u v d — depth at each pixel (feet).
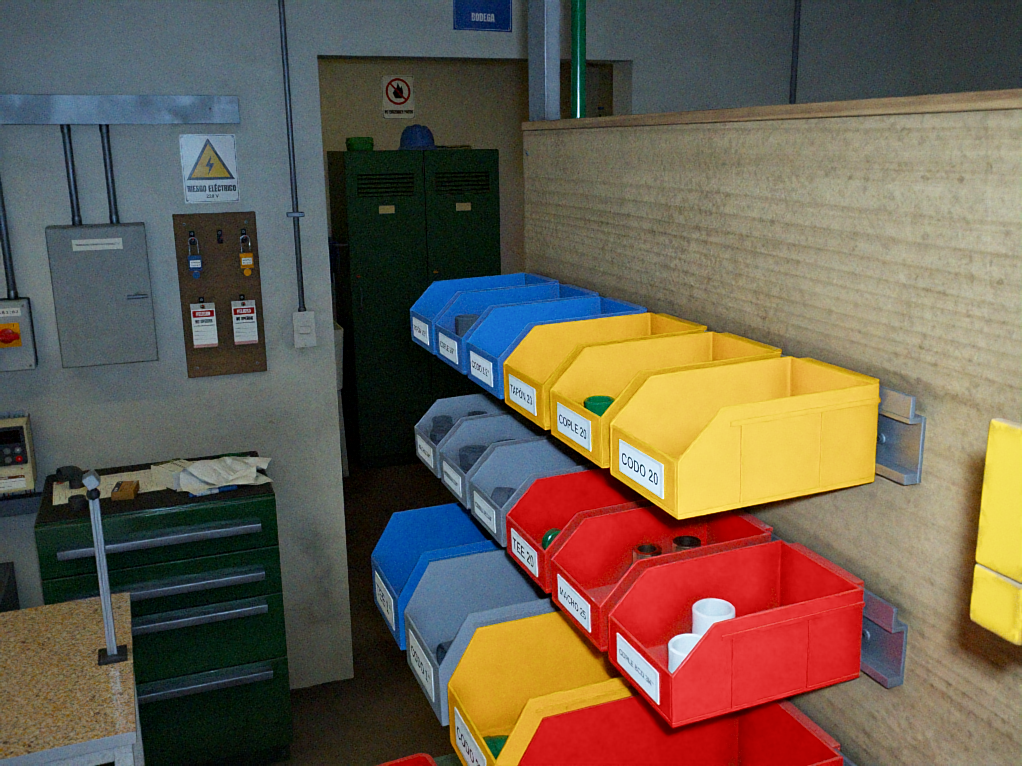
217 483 9.393
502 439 4.099
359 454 18.782
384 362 18.483
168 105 9.269
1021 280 2.010
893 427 2.379
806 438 2.302
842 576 2.542
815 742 2.711
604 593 3.016
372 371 18.439
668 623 2.695
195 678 9.321
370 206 17.752
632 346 2.912
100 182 9.449
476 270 18.729
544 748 2.848
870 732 2.593
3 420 9.420
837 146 2.488
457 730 3.287
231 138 9.766
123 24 9.227
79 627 7.719
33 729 6.378
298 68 9.856
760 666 2.405
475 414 4.424
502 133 20.047
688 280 3.227
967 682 2.256
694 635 2.488
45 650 7.375
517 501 3.339
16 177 9.191
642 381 2.563
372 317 18.213
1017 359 2.038
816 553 2.681
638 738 2.962
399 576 4.494
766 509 2.938
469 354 3.541
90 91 9.252
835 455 2.344
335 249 18.085
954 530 2.247
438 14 10.226
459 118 19.667
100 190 9.465
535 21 4.266
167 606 9.075
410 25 10.150
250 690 9.543
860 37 12.078
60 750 6.192
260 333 10.236
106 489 9.391
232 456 9.994
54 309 9.550
